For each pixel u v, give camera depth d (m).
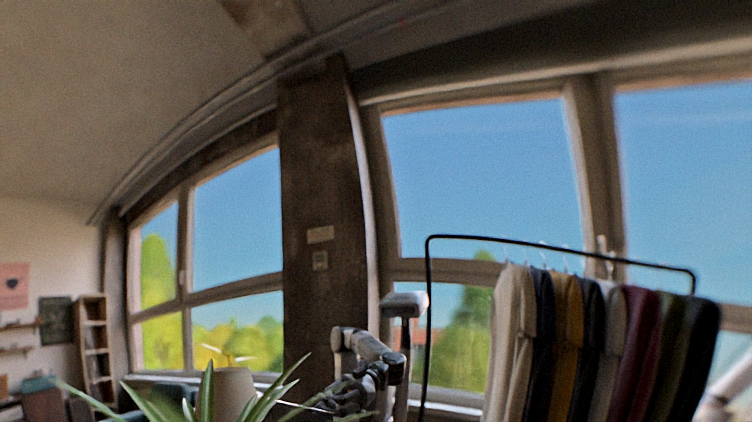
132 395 0.260
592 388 0.369
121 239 2.564
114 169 1.589
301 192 1.064
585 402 0.396
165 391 1.753
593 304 0.307
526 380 0.515
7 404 1.926
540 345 0.490
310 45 0.448
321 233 1.092
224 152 1.493
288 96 0.812
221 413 0.844
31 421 1.915
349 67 0.648
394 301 0.707
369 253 1.038
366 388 0.536
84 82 0.508
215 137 1.339
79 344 2.458
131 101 0.805
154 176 1.931
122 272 2.741
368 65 0.563
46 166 1.106
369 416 0.954
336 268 1.115
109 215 2.287
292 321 1.338
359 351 0.738
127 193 2.125
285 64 0.584
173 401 1.699
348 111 0.715
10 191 1.146
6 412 1.690
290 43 0.443
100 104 0.730
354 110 0.767
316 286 1.203
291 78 0.691
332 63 0.574
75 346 2.572
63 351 2.447
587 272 0.536
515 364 0.563
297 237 1.171
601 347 0.314
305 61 0.545
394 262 1.182
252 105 1.083
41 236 1.751
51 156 1.020
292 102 0.824
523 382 0.526
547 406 0.558
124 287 2.832
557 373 0.474
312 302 1.242
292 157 1.001
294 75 0.666
